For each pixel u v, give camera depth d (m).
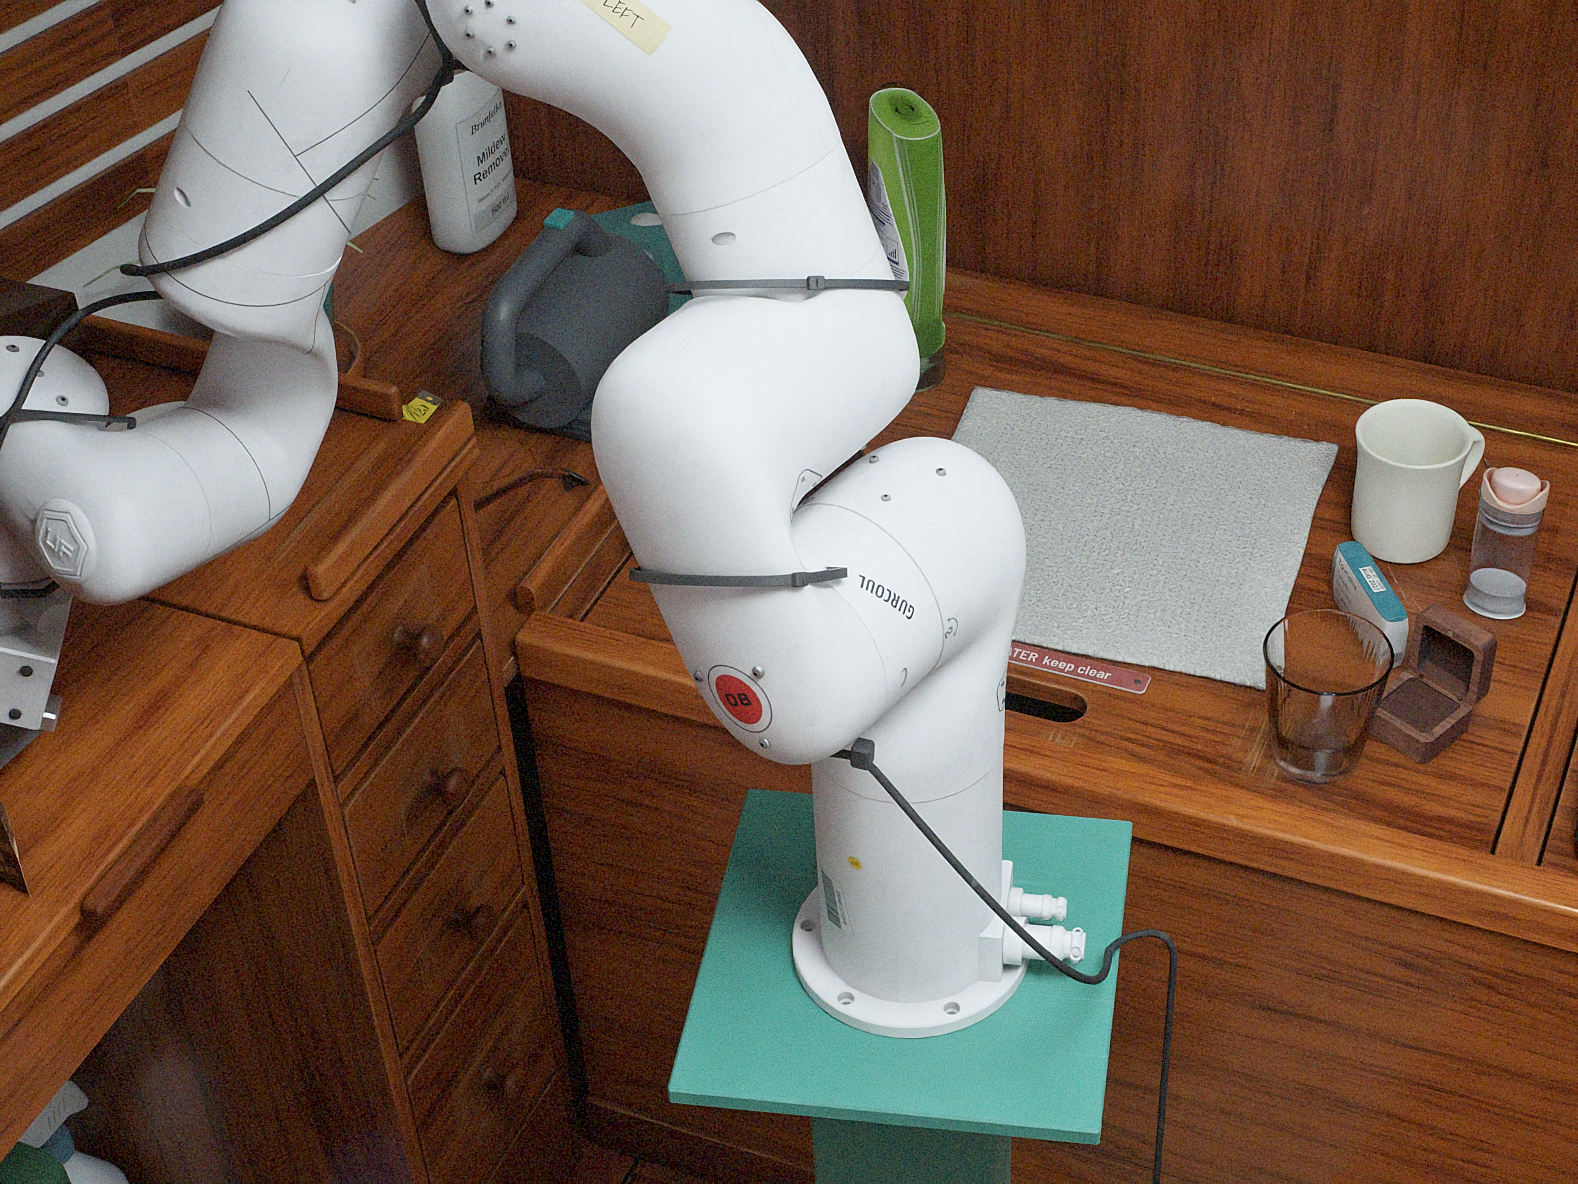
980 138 2.064
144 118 1.982
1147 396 2.008
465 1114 1.886
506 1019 1.916
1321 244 2.011
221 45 1.056
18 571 1.245
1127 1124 1.872
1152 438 1.958
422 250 2.174
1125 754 1.702
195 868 1.449
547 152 2.238
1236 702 1.740
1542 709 1.733
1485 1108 1.718
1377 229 1.984
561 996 2.268
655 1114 2.094
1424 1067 1.714
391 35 1.067
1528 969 1.618
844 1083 1.269
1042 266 2.123
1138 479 1.922
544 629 1.768
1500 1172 1.754
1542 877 1.585
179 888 1.438
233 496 1.226
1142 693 1.747
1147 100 1.985
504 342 1.848
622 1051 2.052
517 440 1.970
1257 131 1.967
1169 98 1.977
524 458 1.953
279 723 1.499
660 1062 2.043
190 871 1.444
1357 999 1.695
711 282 1.043
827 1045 1.287
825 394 1.050
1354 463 1.941
